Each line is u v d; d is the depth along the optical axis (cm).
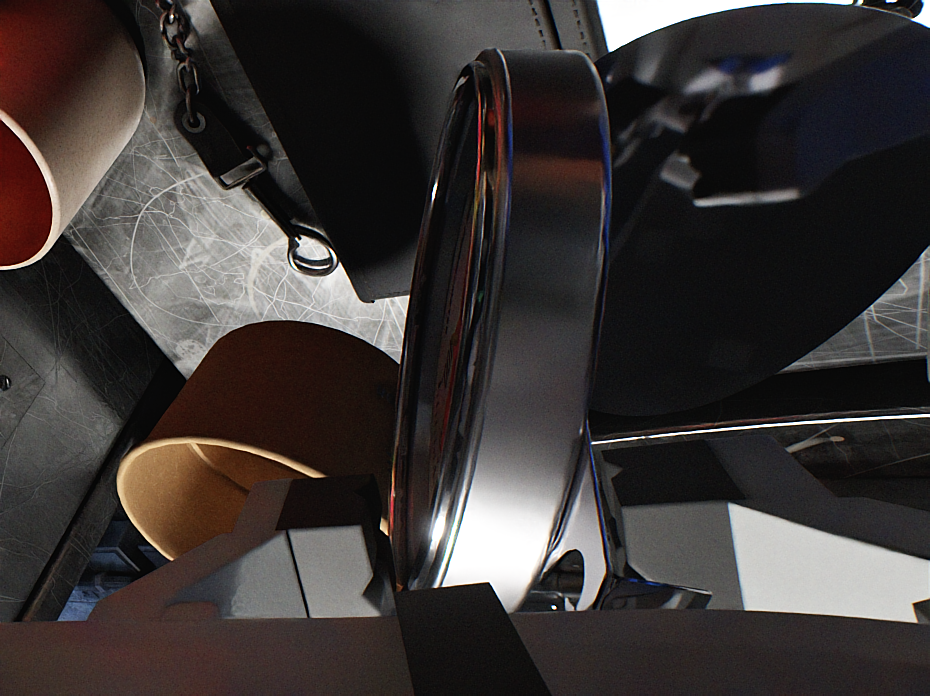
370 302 34.6
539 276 8.5
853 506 7.8
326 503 10.6
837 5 12.0
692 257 13.9
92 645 7.4
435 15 25.7
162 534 30.5
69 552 44.5
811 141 12.6
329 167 31.1
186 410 26.4
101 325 48.5
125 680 6.8
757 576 8.3
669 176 13.6
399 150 29.4
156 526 30.4
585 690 5.3
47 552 43.6
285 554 10.2
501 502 9.0
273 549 10.1
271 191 34.8
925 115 12.2
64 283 47.3
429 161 29.1
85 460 46.1
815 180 12.8
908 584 7.2
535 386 8.6
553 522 8.9
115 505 46.9
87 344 47.6
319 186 31.9
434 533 9.7
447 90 27.1
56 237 30.8
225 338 29.0
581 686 5.3
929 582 7.1
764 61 12.5
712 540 8.5
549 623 6.1
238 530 10.5
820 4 12.1
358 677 6.0
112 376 48.3
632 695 5.2
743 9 12.4
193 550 10.3
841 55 12.2
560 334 8.4
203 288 40.5
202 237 38.3
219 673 6.5
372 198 31.2
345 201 31.8
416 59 26.9
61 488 44.8
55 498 44.5
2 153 37.5
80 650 7.3
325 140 30.4
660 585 7.3
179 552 30.6
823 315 13.5
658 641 5.5
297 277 37.4
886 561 7.2
